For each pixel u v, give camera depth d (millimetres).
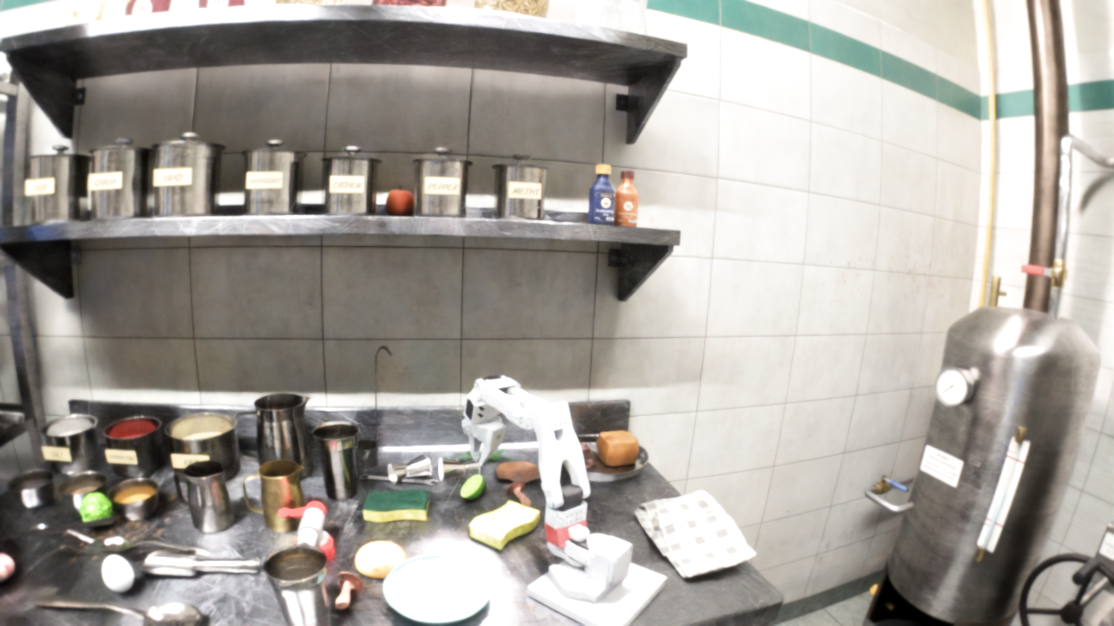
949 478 1098
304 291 1017
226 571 606
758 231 1247
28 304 824
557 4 1028
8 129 715
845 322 1376
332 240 1013
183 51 758
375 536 764
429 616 587
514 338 1145
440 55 918
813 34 1191
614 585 650
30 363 828
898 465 1572
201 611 522
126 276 908
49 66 677
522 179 900
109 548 588
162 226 701
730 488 1376
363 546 732
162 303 940
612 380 1221
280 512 707
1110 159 926
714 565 703
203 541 669
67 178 695
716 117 1165
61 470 750
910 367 1493
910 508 1245
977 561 1003
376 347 1075
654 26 1088
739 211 1224
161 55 757
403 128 1006
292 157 808
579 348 1186
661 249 961
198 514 685
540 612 618
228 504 724
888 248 1376
